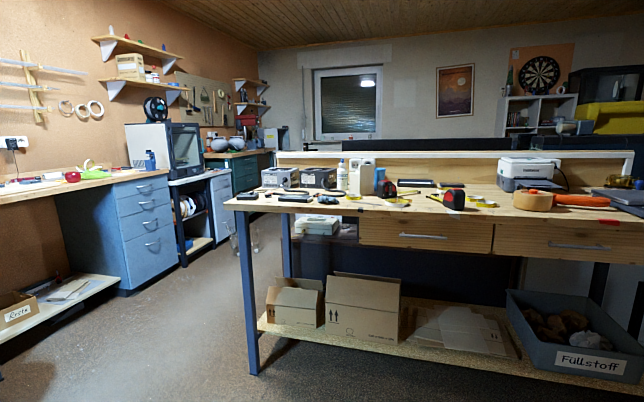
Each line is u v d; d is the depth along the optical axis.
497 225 1.018
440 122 4.511
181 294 2.223
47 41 2.095
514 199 1.063
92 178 1.918
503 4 3.365
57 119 2.174
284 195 1.275
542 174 1.245
